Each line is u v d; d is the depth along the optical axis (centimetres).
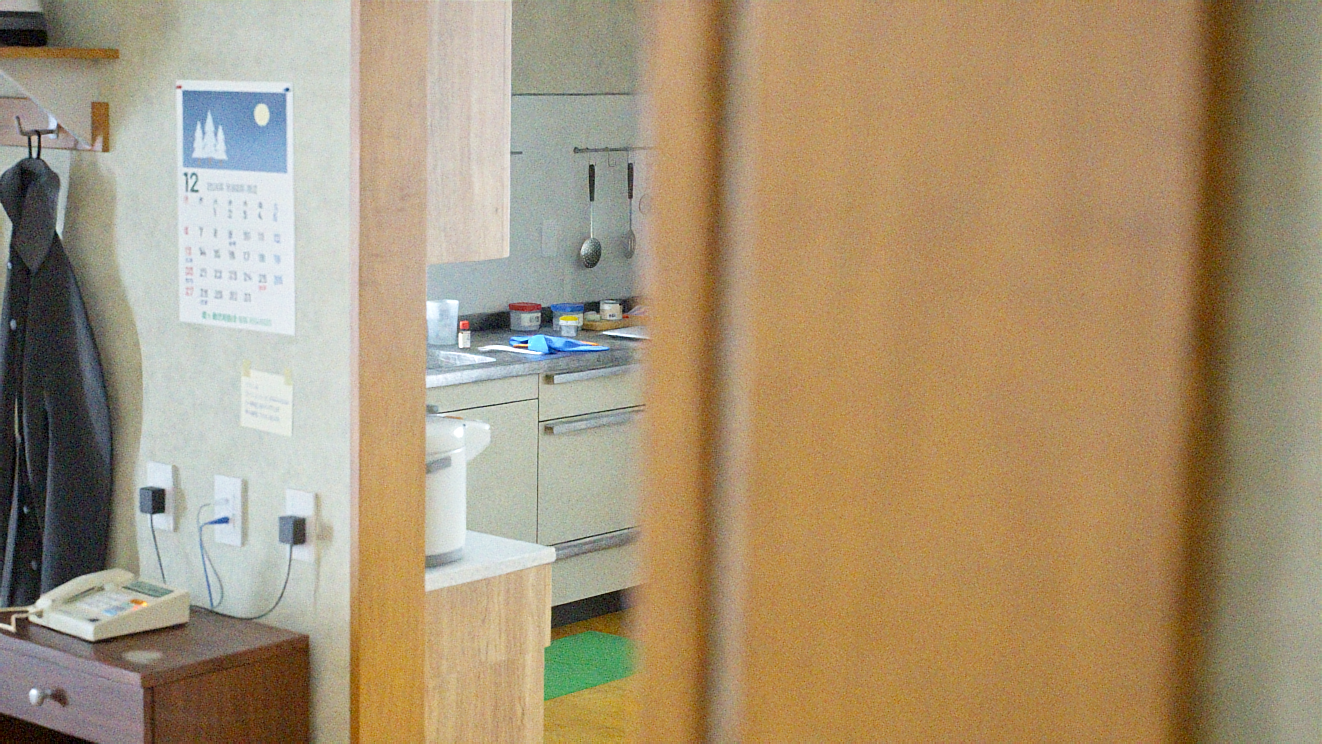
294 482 406.7
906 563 72.3
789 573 75.2
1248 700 67.7
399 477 401.7
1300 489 66.1
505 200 429.4
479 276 775.6
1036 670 69.7
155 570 433.0
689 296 77.7
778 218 74.1
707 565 79.3
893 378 72.0
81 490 437.6
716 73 77.0
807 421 74.1
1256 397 66.7
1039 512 69.2
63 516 434.7
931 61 70.0
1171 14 65.0
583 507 731.4
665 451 79.0
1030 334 68.8
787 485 74.9
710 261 77.7
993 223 69.2
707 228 77.4
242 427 413.9
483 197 424.7
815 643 74.8
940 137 70.1
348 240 392.5
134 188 426.4
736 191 77.6
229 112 408.0
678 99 77.2
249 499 414.5
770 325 74.7
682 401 78.3
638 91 827.5
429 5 409.6
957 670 71.5
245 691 391.4
